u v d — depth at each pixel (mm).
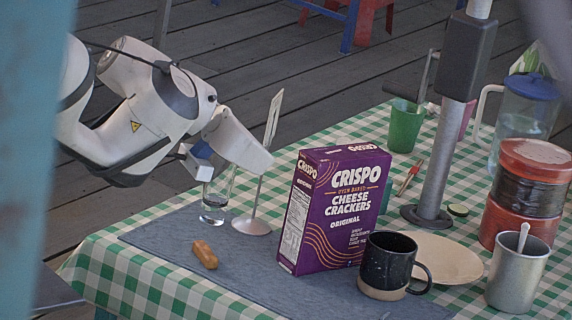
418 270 2676
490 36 2751
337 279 2583
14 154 346
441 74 2781
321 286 2548
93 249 2554
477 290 2661
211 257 2521
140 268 2511
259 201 2830
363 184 2556
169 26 6049
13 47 332
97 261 2553
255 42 6074
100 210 4386
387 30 6539
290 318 2428
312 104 5545
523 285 2575
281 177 2955
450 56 2763
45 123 353
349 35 6106
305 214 2517
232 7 6444
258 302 2455
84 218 4318
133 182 2168
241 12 6422
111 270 2543
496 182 2806
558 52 154
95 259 2555
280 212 2802
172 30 6012
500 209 2789
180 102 2122
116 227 2615
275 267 2580
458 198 3030
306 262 2553
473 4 2732
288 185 2925
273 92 5576
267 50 6011
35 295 2329
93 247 2553
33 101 345
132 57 2144
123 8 6146
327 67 5956
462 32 2739
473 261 2724
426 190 2875
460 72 2761
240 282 2507
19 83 338
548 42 154
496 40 6758
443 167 2849
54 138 358
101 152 2118
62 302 2326
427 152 3229
